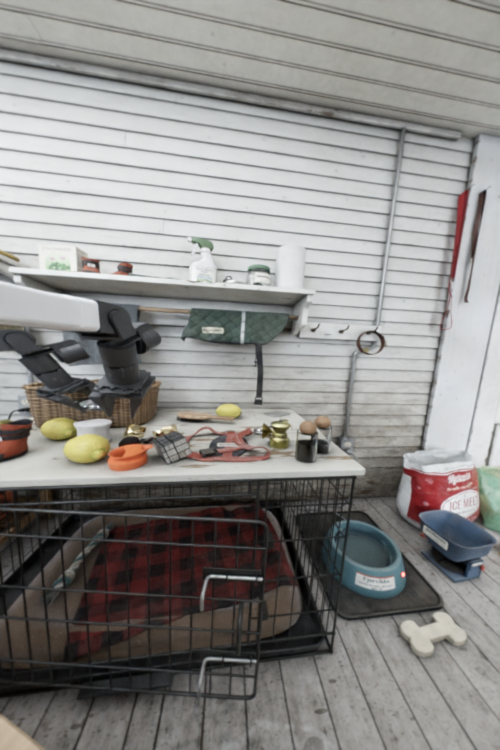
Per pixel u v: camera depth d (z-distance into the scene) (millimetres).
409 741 442
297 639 589
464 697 503
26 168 831
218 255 962
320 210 981
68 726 447
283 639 547
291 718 466
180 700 485
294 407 1103
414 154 990
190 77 824
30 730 441
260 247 977
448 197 1040
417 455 1119
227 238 949
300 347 1062
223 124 885
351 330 1054
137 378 451
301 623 626
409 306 1094
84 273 717
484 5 631
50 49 761
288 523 1019
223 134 893
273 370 1063
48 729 442
